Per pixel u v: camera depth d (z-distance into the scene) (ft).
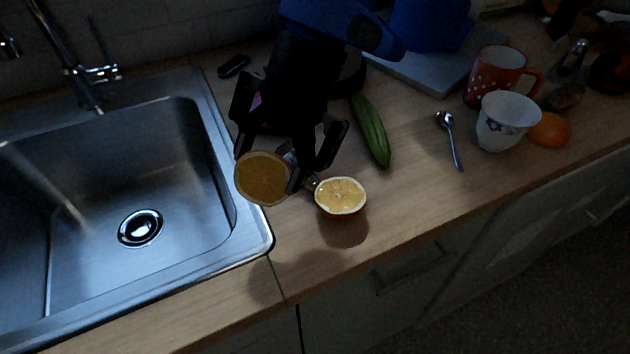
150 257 2.074
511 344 3.921
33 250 1.977
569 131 1.838
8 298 1.660
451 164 1.791
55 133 2.037
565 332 3.996
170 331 1.275
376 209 1.615
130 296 1.355
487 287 3.904
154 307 1.333
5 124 2.041
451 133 1.883
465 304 4.222
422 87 2.182
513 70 1.811
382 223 1.564
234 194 1.675
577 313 4.132
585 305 4.192
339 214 1.474
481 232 2.275
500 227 2.150
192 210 2.294
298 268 1.429
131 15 2.193
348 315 2.234
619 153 2.160
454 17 2.231
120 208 2.313
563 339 3.947
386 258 1.540
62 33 2.098
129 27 2.236
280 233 1.539
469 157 1.822
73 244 2.140
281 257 1.462
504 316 4.122
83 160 2.222
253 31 2.628
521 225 2.380
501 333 3.999
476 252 2.411
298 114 1.150
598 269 4.489
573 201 2.593
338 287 1.746
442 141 1.903
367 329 2.833
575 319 4.088
